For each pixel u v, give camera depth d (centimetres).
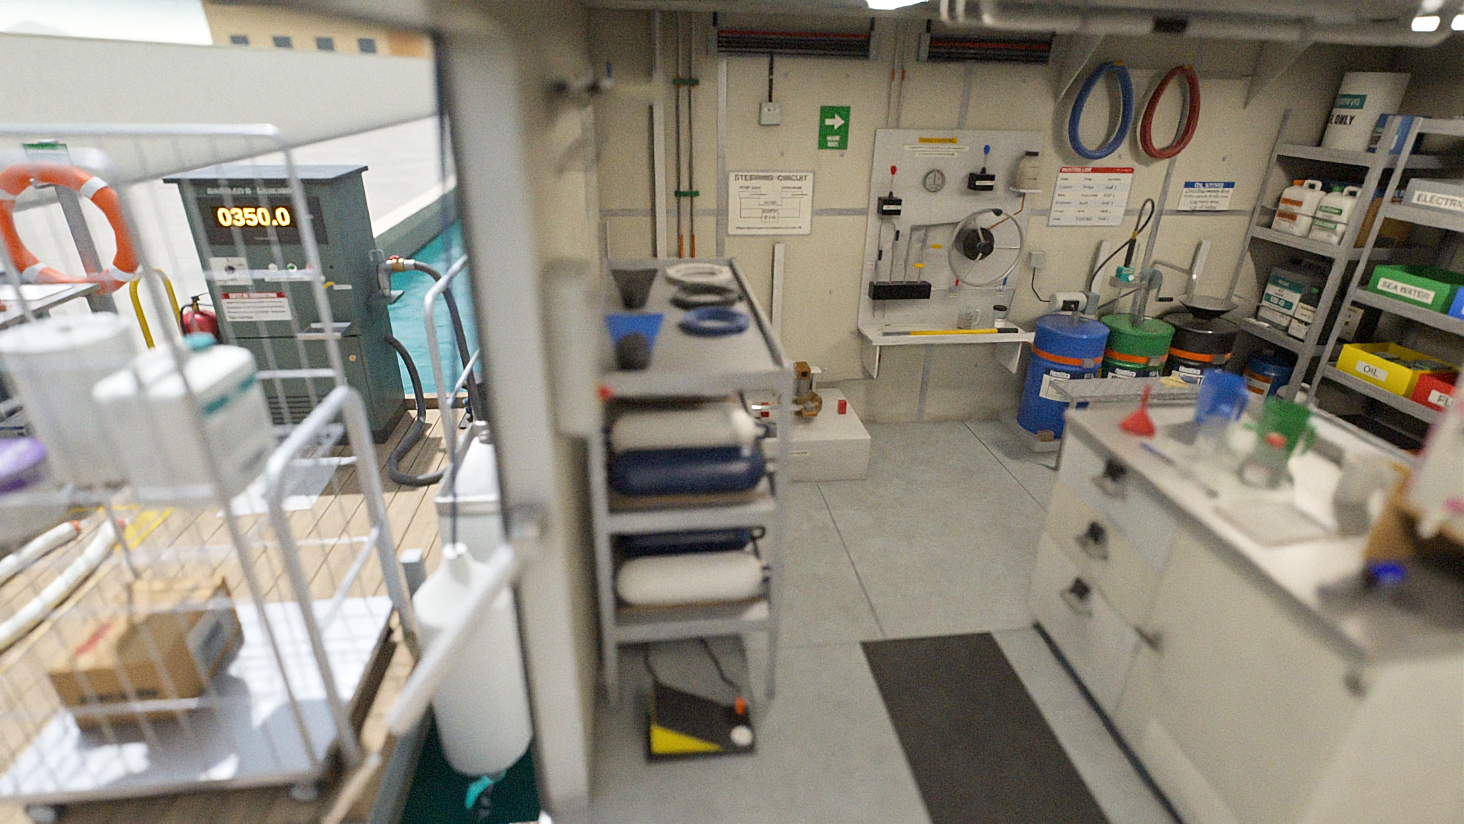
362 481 228.3
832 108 344.0
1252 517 175.6
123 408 161.9
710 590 224.4
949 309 395.1
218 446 172.0
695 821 195.0
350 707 210.1
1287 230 379.5
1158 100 353.4
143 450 166.6
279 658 172.3
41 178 341.5
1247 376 419.0
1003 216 376.3
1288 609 155.4
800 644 256.8
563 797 194.2
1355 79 349.1
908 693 236.6
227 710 204.7
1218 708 176.0
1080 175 373.6
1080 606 232.3
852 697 235.3
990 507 341.7
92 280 364.4
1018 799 202.2
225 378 174.2
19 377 171.8
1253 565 161.2
